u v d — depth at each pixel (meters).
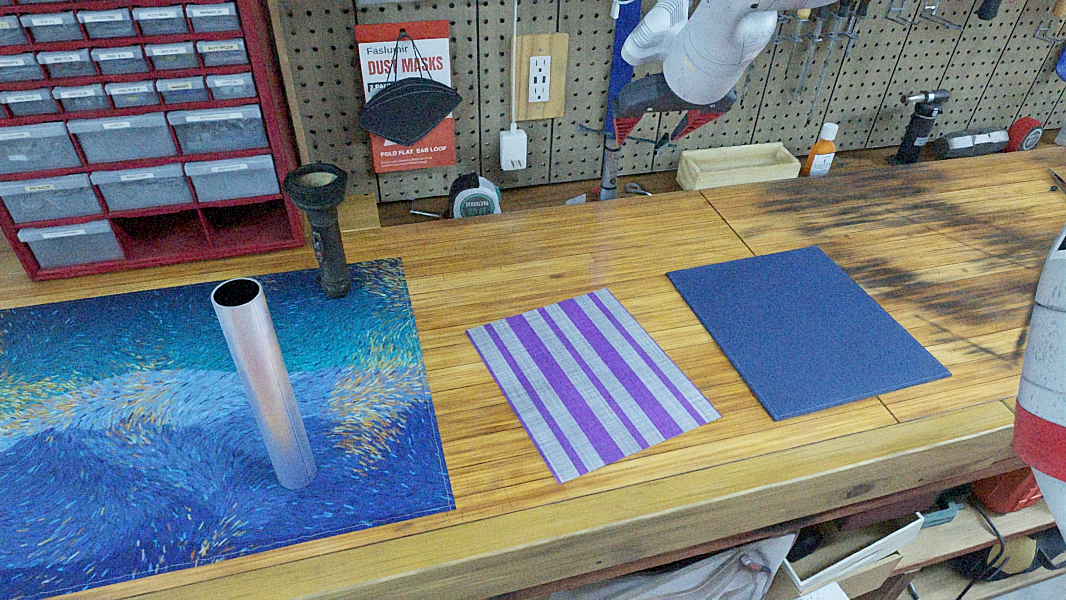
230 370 0.823
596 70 1.112
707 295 0.962
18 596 0.602
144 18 0.760
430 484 0.711
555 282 0.978
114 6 0.751
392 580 0.635
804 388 0.831
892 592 1.221
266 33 0.917
